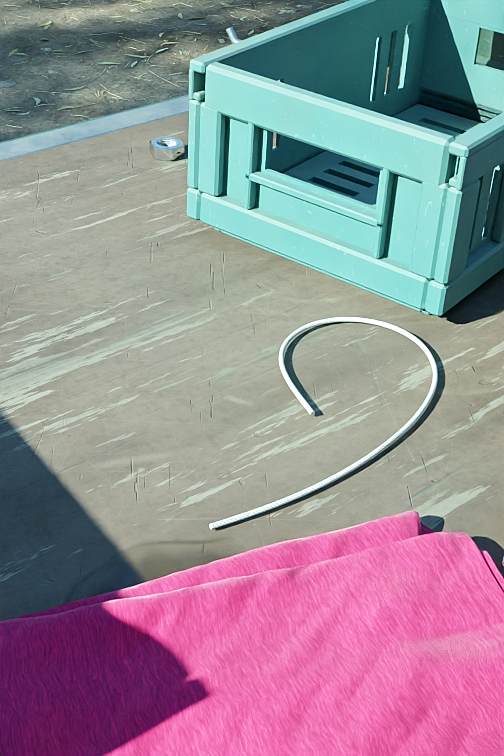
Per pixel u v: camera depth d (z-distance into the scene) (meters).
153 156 0.918
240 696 0.469
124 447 0.616
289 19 3.239
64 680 0.470
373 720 0.465
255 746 0.451
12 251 0.784
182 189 0.875
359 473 0.608
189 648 0.490
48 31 3.054
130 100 2.687
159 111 0.996
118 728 0.456
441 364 0.697
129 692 0.469
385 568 0.535
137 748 0.451
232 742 0.452
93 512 0.573
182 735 0.456
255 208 0.782
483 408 0.662
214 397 0.657
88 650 0.482
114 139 0.944
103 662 0.480
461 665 0.495
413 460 0.619
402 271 0.723
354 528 0.556
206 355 0.692
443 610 0.518
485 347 0.715
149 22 3.154
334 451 0.622
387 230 0.727
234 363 0.687
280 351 0.692
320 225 0.757
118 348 0.693
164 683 0.474
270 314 0.734
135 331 0.710
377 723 0.464
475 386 0.679
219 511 0.578
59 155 0.914
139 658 0.484
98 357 0.685
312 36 0.836
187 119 0.986
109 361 0.682
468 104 0.972
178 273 0.771
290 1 3.375
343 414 0.650
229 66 0.748
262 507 0.575
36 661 0.473
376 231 0.722
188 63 2.909
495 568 0.542
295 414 0.648
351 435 0.635
